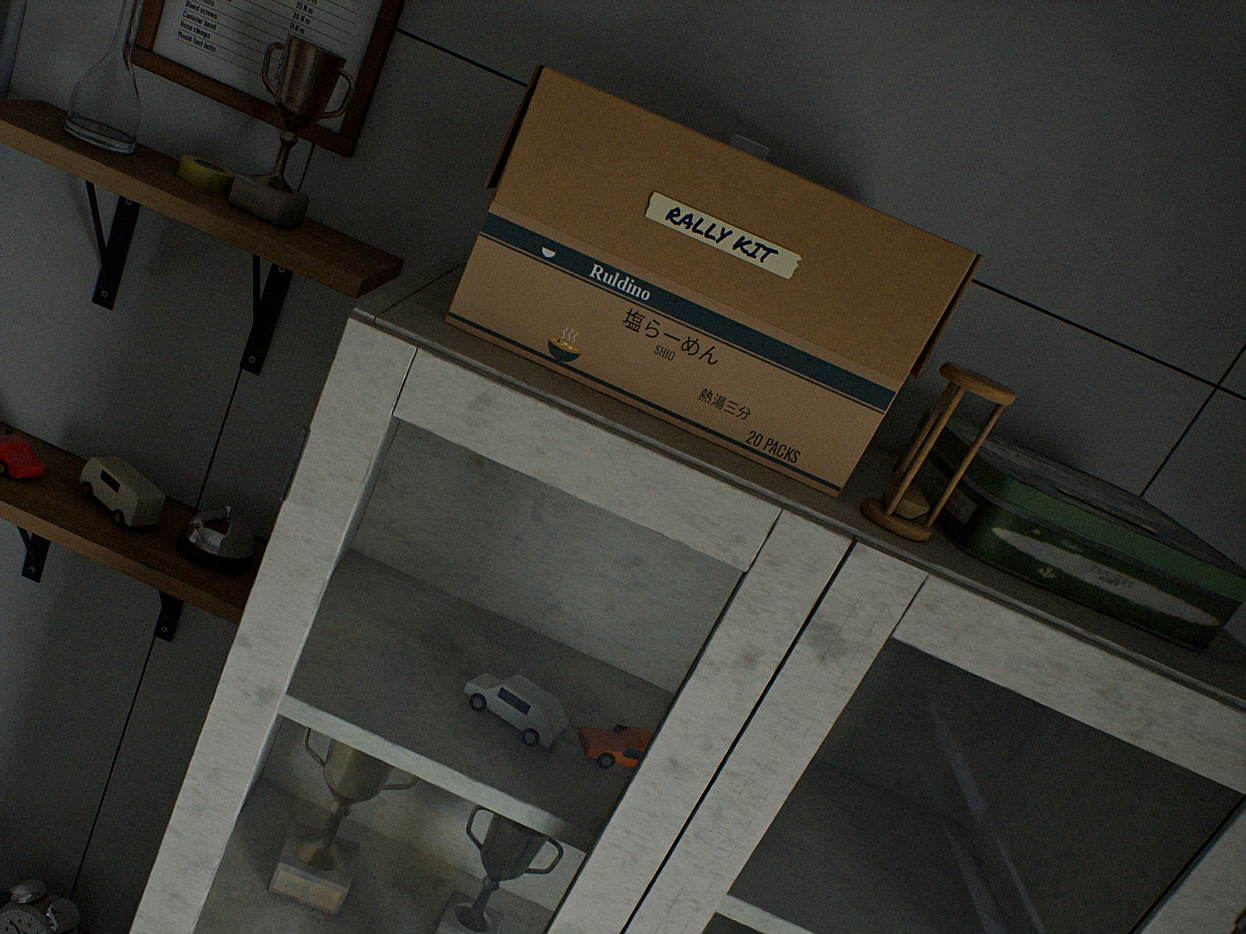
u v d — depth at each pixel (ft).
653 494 2.752
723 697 2.904
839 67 3.524
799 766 2.933
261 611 3.061
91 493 4.159
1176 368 3.684
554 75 2.732
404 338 2.753
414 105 3.789
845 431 2.885
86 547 3.929
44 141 3.459
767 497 2.744
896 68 3.497
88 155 3.483
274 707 3.160
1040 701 2.757
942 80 3.486
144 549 4.011
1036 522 2.885
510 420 2.752
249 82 3.831
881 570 2.715
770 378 2.880
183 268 4.129
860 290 2.739
